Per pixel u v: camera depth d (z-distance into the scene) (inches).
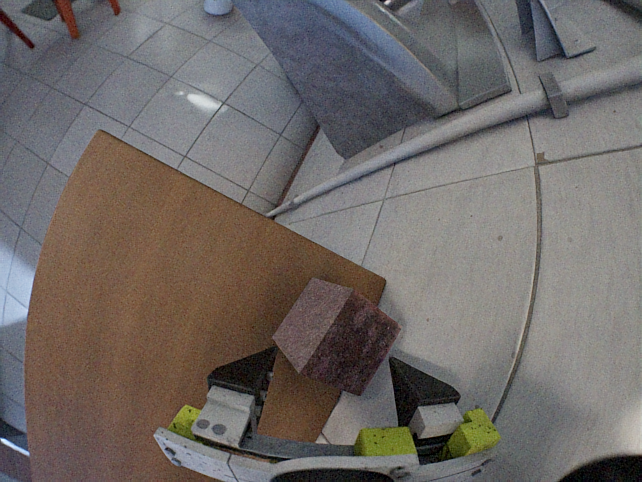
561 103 3.61
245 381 3.74
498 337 4.33
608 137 2.45
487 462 1.97
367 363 5.42
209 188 6.04
